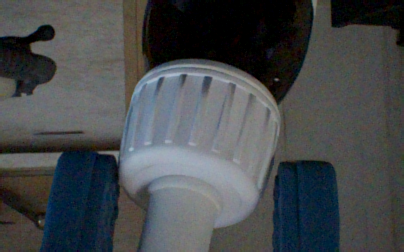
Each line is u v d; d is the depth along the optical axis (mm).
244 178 152
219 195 155
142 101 160
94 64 2308
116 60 2318
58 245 145
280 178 157
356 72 3027
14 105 2264
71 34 2307
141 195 163
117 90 2310
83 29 2314
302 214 150
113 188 159
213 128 151
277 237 155
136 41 2795
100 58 2312
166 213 150
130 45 2790
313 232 147
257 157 155
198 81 157
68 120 2281
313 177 156
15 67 1174
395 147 2952
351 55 3031
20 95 1439
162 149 150
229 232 2897
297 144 2966
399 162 2918
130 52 2788
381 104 3014
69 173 156
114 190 161
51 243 146
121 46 2325
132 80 2779
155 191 155
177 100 154
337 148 2987
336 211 152
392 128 2976
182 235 147
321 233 147
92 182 155
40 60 1209
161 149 150
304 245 145
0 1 2287
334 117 2997
